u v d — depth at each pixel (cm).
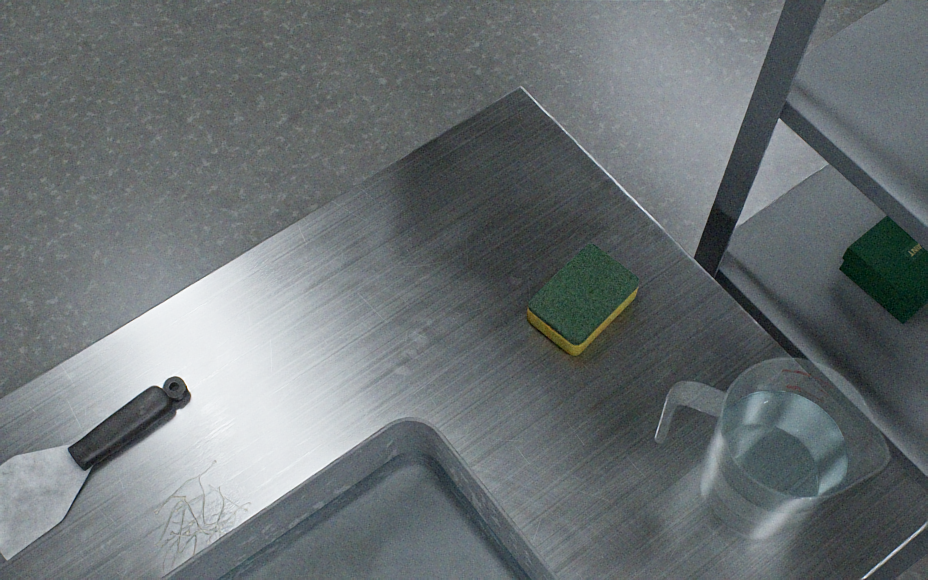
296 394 106.0
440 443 92.4
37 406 105.5
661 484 101.9
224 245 206.7
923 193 110.7
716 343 108.6
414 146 217.1
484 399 105.8
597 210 115.7
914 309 138.9
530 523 100.2
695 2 234.4
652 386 106.4
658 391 106.2
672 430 104.3
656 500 101.2
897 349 141.4
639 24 231.6
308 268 112.5
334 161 215.5
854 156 112.8
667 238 114.1
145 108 221.4
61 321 199.3
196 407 105.4
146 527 100.0
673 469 102.5
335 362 107.6
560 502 101.1
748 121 122.6
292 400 105.7
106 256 205.6
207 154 216.2
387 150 216.7
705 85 224.1
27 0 234.7
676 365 107.5
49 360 195.7
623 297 107.3
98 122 219.8
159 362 107.6
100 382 106.6
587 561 98.6
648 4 234.1
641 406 105.5
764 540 99.4
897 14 121.6
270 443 103.7
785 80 113.6
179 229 208.3
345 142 217.6
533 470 102.5
